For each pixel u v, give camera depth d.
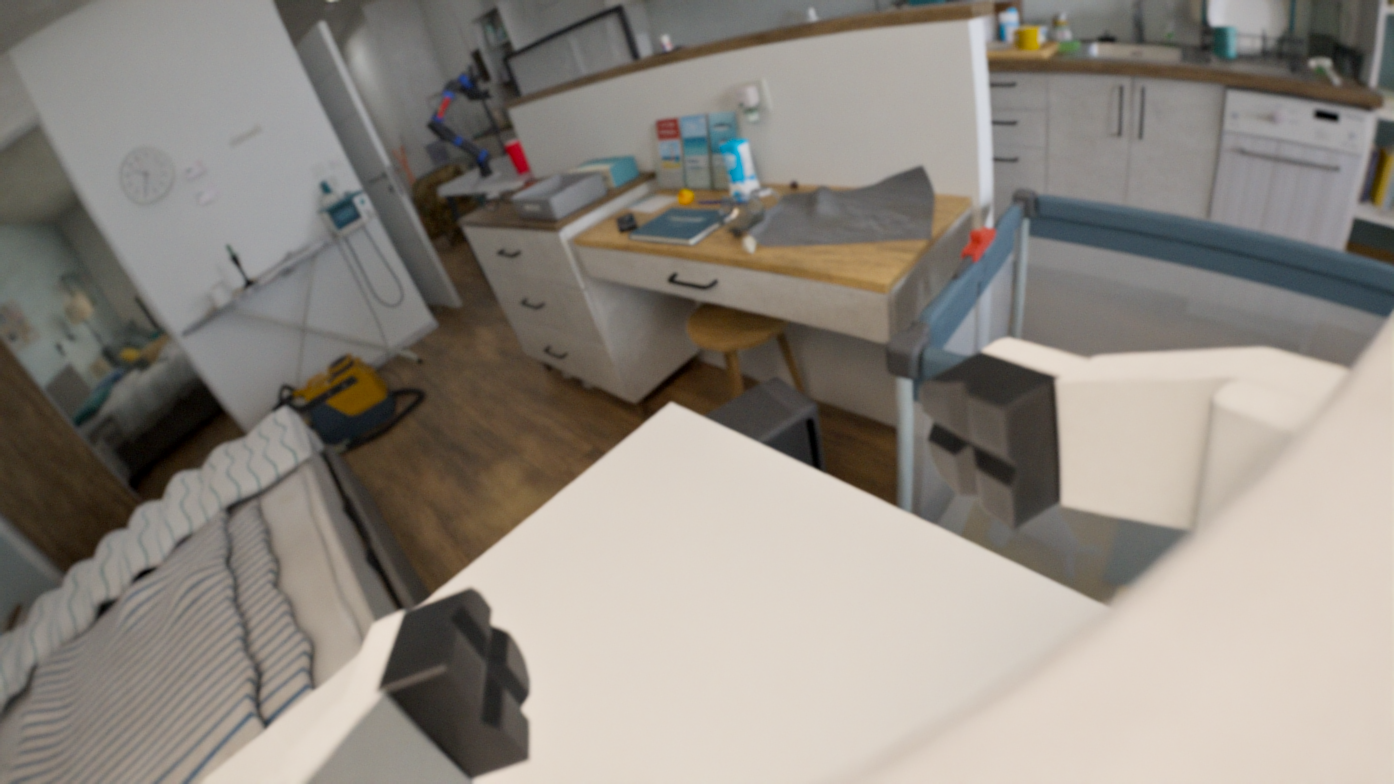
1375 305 0.508
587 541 0.454
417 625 0.059
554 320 1.975
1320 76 0.822
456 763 0.055
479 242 2.055
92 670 0.921
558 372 2.489
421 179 4.737
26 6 1.202
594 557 0.438
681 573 0.401
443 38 4.937
